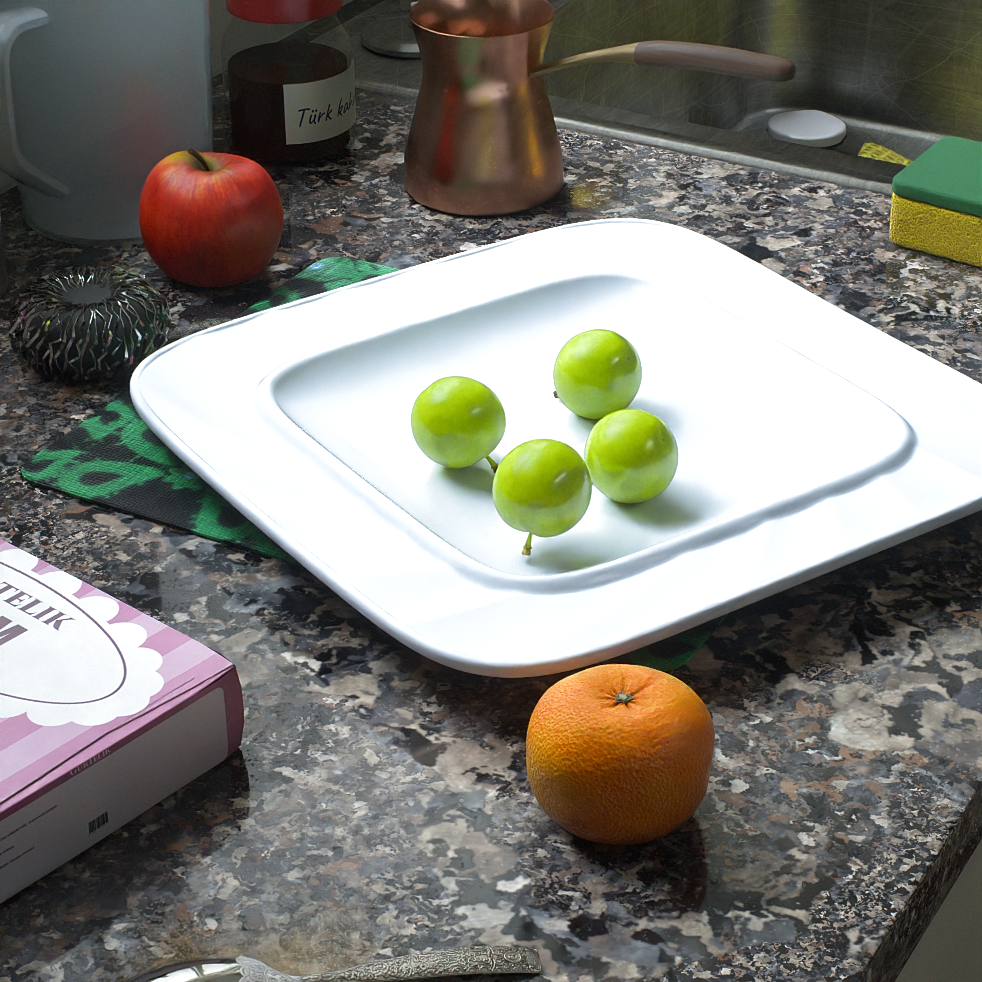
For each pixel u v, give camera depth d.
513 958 0.741
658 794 0.771
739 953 0.747
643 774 0.768
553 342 1.080
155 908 0.768
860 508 0.930
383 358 1.052
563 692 0.789
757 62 1.150
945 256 1.181
